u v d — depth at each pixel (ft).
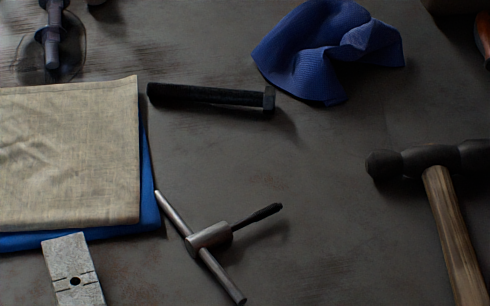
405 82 2.424
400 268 1.973
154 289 1.907
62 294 1.771
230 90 2.291
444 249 1.952
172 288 1.911
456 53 2.527
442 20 2.637
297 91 2.355
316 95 2.328
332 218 2.069
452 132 2.292
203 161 2.182
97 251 1.972
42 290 1.890
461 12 2.597
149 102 2.324
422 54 2.515
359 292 1.923
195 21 2.577
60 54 2.445
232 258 1.975
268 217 2.064
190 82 2.386
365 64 2.471
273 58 2.410
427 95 2.390
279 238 2.021
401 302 1.907
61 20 2.506
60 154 2.140
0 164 2.108
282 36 2.406
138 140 2.184
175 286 1.915
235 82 2.393
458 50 2.537
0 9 2.590
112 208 2.017
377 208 2.097
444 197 2.037
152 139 2.228
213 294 1.904
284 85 2.378
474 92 2.409
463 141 2.147
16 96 2.296
